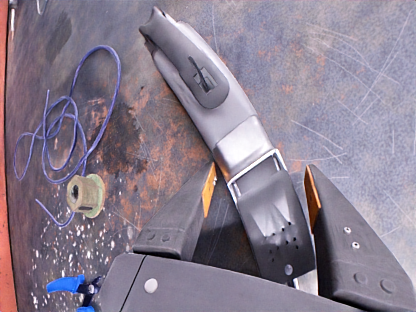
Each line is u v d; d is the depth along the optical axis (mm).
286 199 64
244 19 57
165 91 127
